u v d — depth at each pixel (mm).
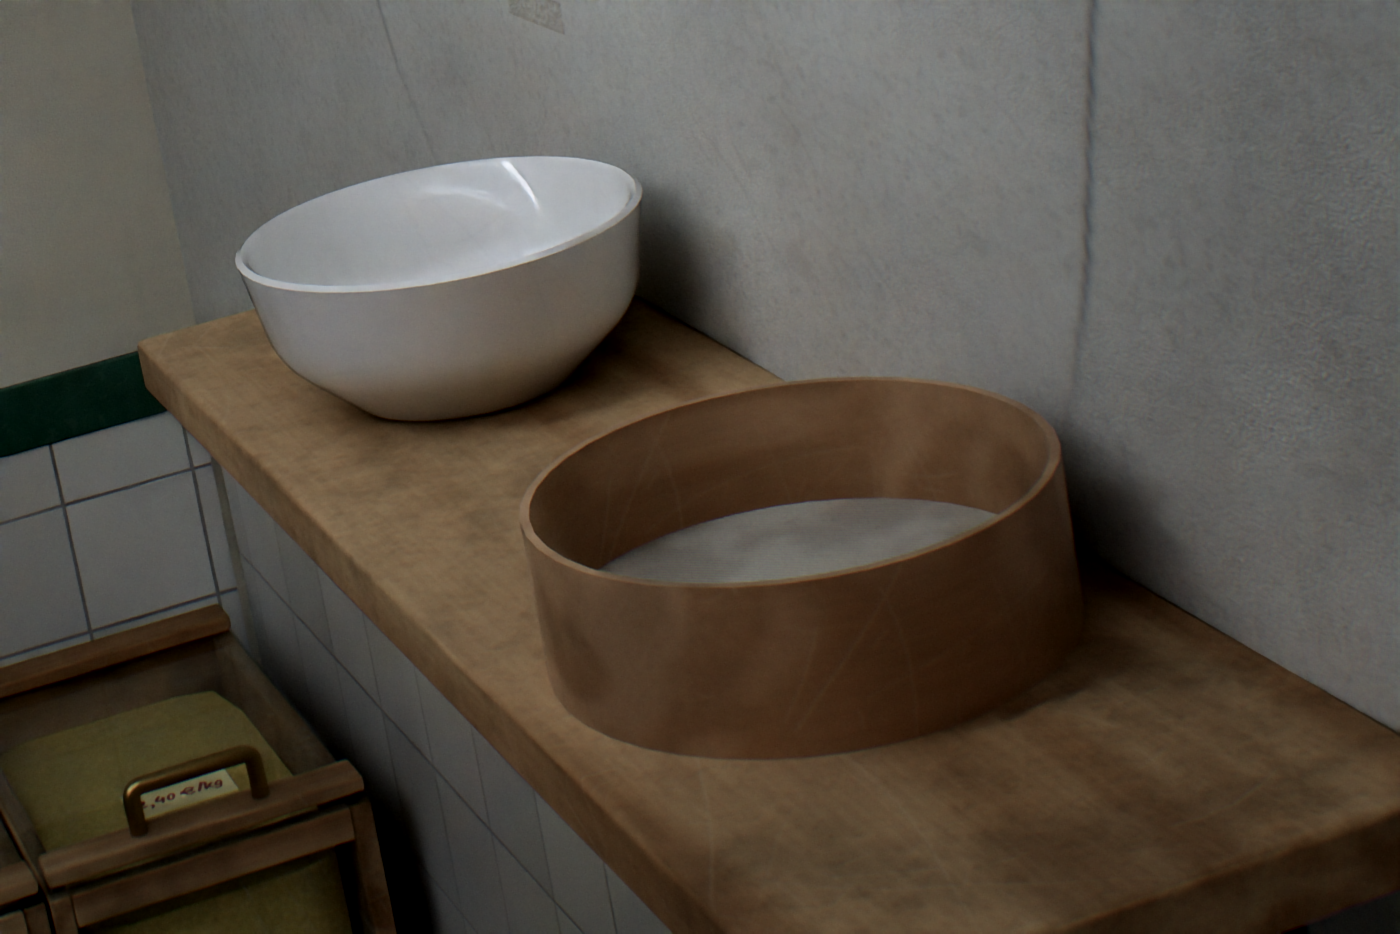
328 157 1829
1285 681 909
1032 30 976
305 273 1343
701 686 926
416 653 1085
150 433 2307
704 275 1296
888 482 1065
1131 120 931
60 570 2303
